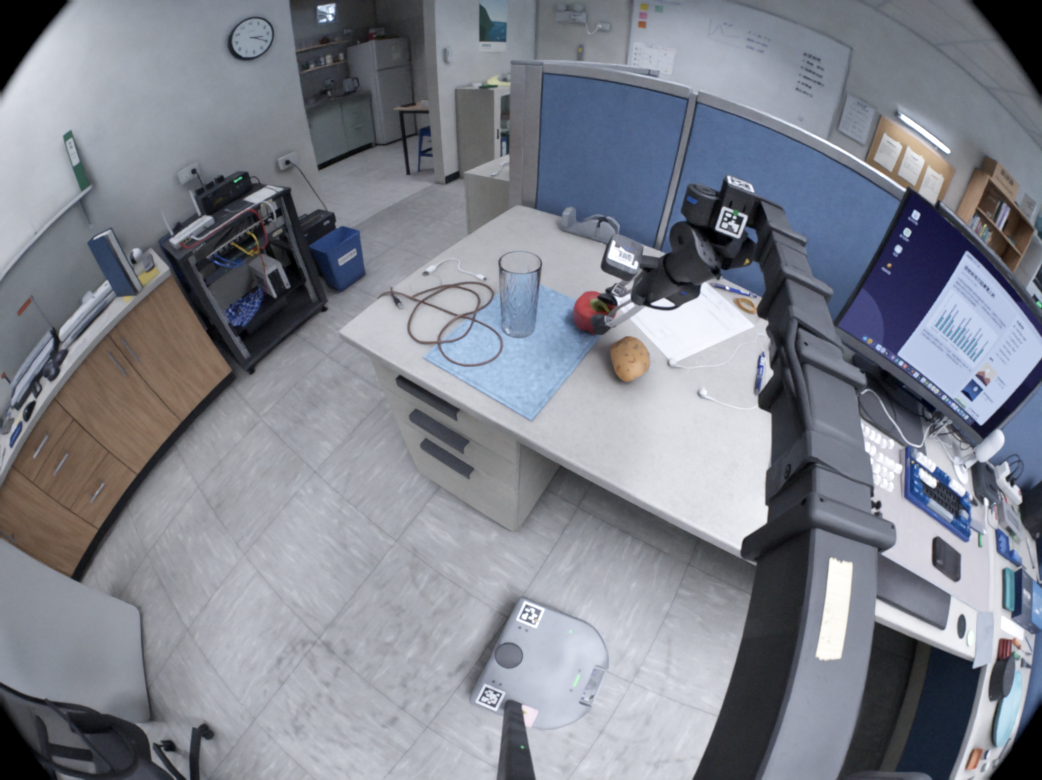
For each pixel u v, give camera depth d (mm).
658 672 918
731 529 485
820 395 152
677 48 2119
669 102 648
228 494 1216
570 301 775
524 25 2409
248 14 797
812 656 80
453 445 818
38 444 561
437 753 753
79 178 521
